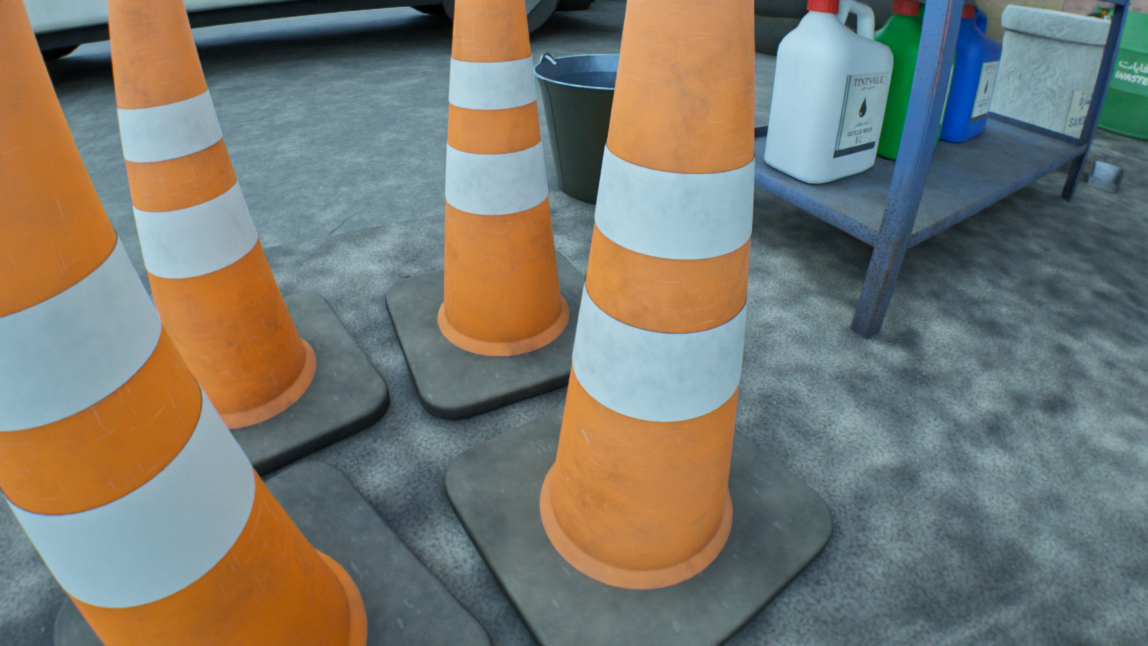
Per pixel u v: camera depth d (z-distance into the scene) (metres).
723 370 0.309
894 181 0.583
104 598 0.171
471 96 0.531
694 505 0.339
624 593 0.346
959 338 0.632
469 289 0.595
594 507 0.349
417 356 0.597
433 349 0.610
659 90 0.258
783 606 0.344
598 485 0.341
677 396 0.302
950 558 0.360
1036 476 0.420
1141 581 0.300
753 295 0.749
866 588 0.348
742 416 0.541
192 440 0.205
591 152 0.965
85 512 0.161
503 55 0.521
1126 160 1.299
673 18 0.247
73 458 0.157
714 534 0.378
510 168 0.554
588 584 0.353
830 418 0.528
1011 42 1.229
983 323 0.656
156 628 0.184
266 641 0.225
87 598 0.171
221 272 0.449
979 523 0.385
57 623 0.267
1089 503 0.379
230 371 0.467
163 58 0.386
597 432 0.331
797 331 0.670
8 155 0.137
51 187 0.153
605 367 0.315
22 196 0.142
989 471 0.436
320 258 0.825
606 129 0.933
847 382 0.577
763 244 0.885
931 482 0.436
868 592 0.345
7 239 0.138
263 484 0.270
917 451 0.473
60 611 0.275
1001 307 0.685
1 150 0.135
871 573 0.359
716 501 0.359
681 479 0.326
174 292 0.432
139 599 0.177
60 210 0.156
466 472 0.452
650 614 0.330
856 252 0.854
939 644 0.296
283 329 0.521
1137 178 1.161
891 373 0.585
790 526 0.392
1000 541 0.364
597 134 0.942
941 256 0.831
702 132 0.259
